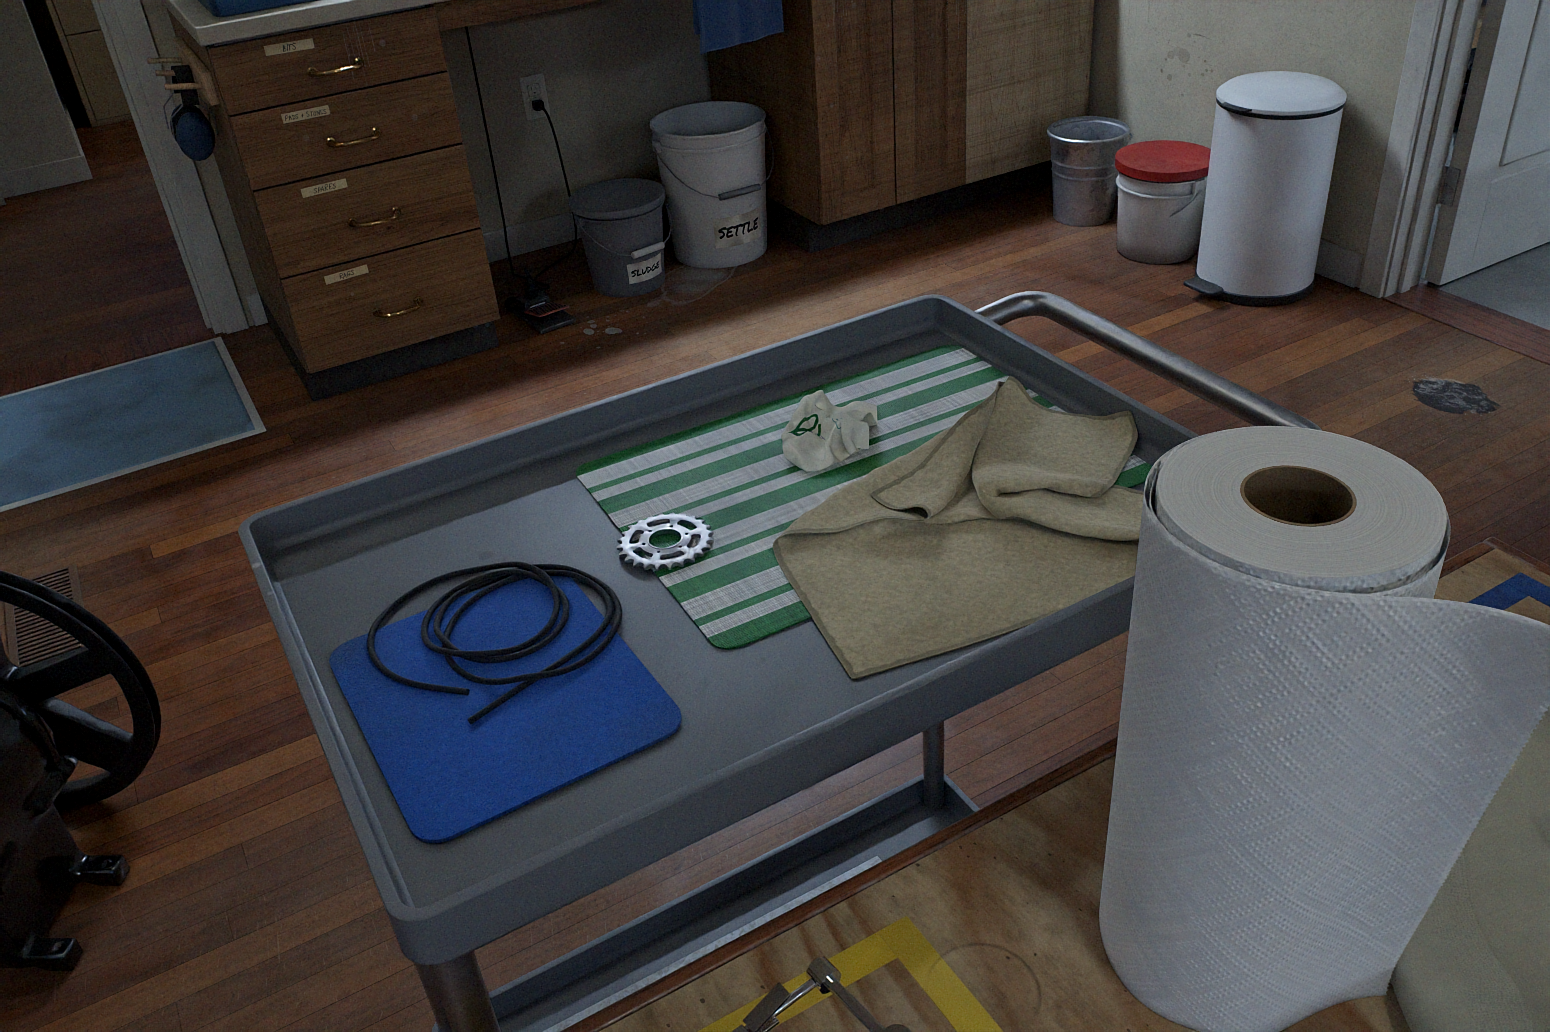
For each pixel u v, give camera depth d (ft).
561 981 4.492
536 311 10.377
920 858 2.344
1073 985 2.095
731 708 2.569
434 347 9.883
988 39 10.912
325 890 5.628
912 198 11.281
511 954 5.277
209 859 5.826
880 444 3.378
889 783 5.933
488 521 3.207
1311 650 1.544
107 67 16.343
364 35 8.340
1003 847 2.347
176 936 5.470
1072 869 2.294
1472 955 2.023
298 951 5.361
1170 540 1.608
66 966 5.327
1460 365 8.837
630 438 3.506
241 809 6.079
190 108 8.834
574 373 9.669
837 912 2.251
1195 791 1.752
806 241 11.286
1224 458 1.727
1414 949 2.012
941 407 3.520
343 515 3.233
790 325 10.106
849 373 3.736
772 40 10.612
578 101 11.417
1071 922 2.199
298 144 8.442
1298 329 9.453
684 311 10.467
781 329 10.057
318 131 8.469
